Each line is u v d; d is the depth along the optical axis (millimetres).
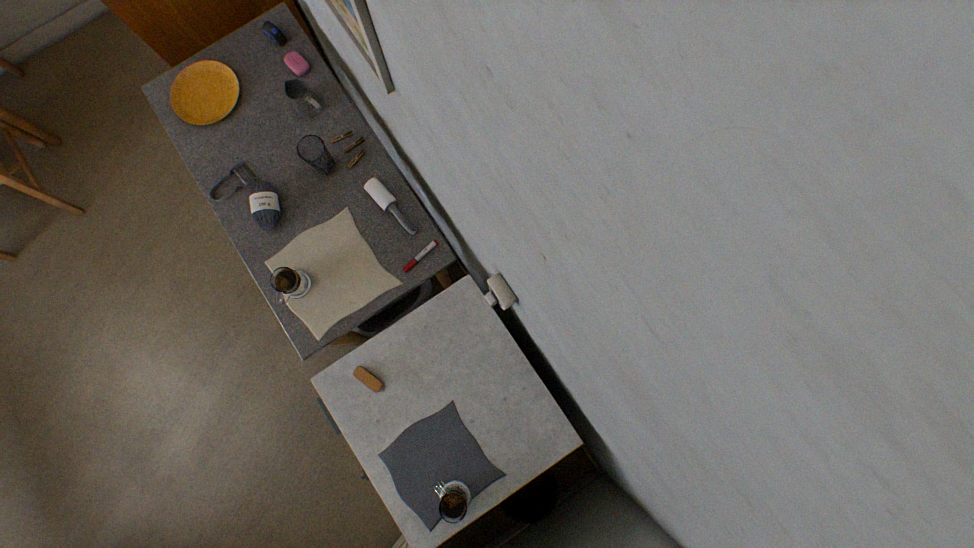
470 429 1478
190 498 2271
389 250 1581
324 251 1584
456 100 662
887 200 185
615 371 771
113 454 2309
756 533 601
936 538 280
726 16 200
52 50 2656
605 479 2074
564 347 1084
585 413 1466
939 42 141
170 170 2532
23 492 2289
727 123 236
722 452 535
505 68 443
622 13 257
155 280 2440
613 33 274
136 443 2315
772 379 343
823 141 194
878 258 204
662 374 563
